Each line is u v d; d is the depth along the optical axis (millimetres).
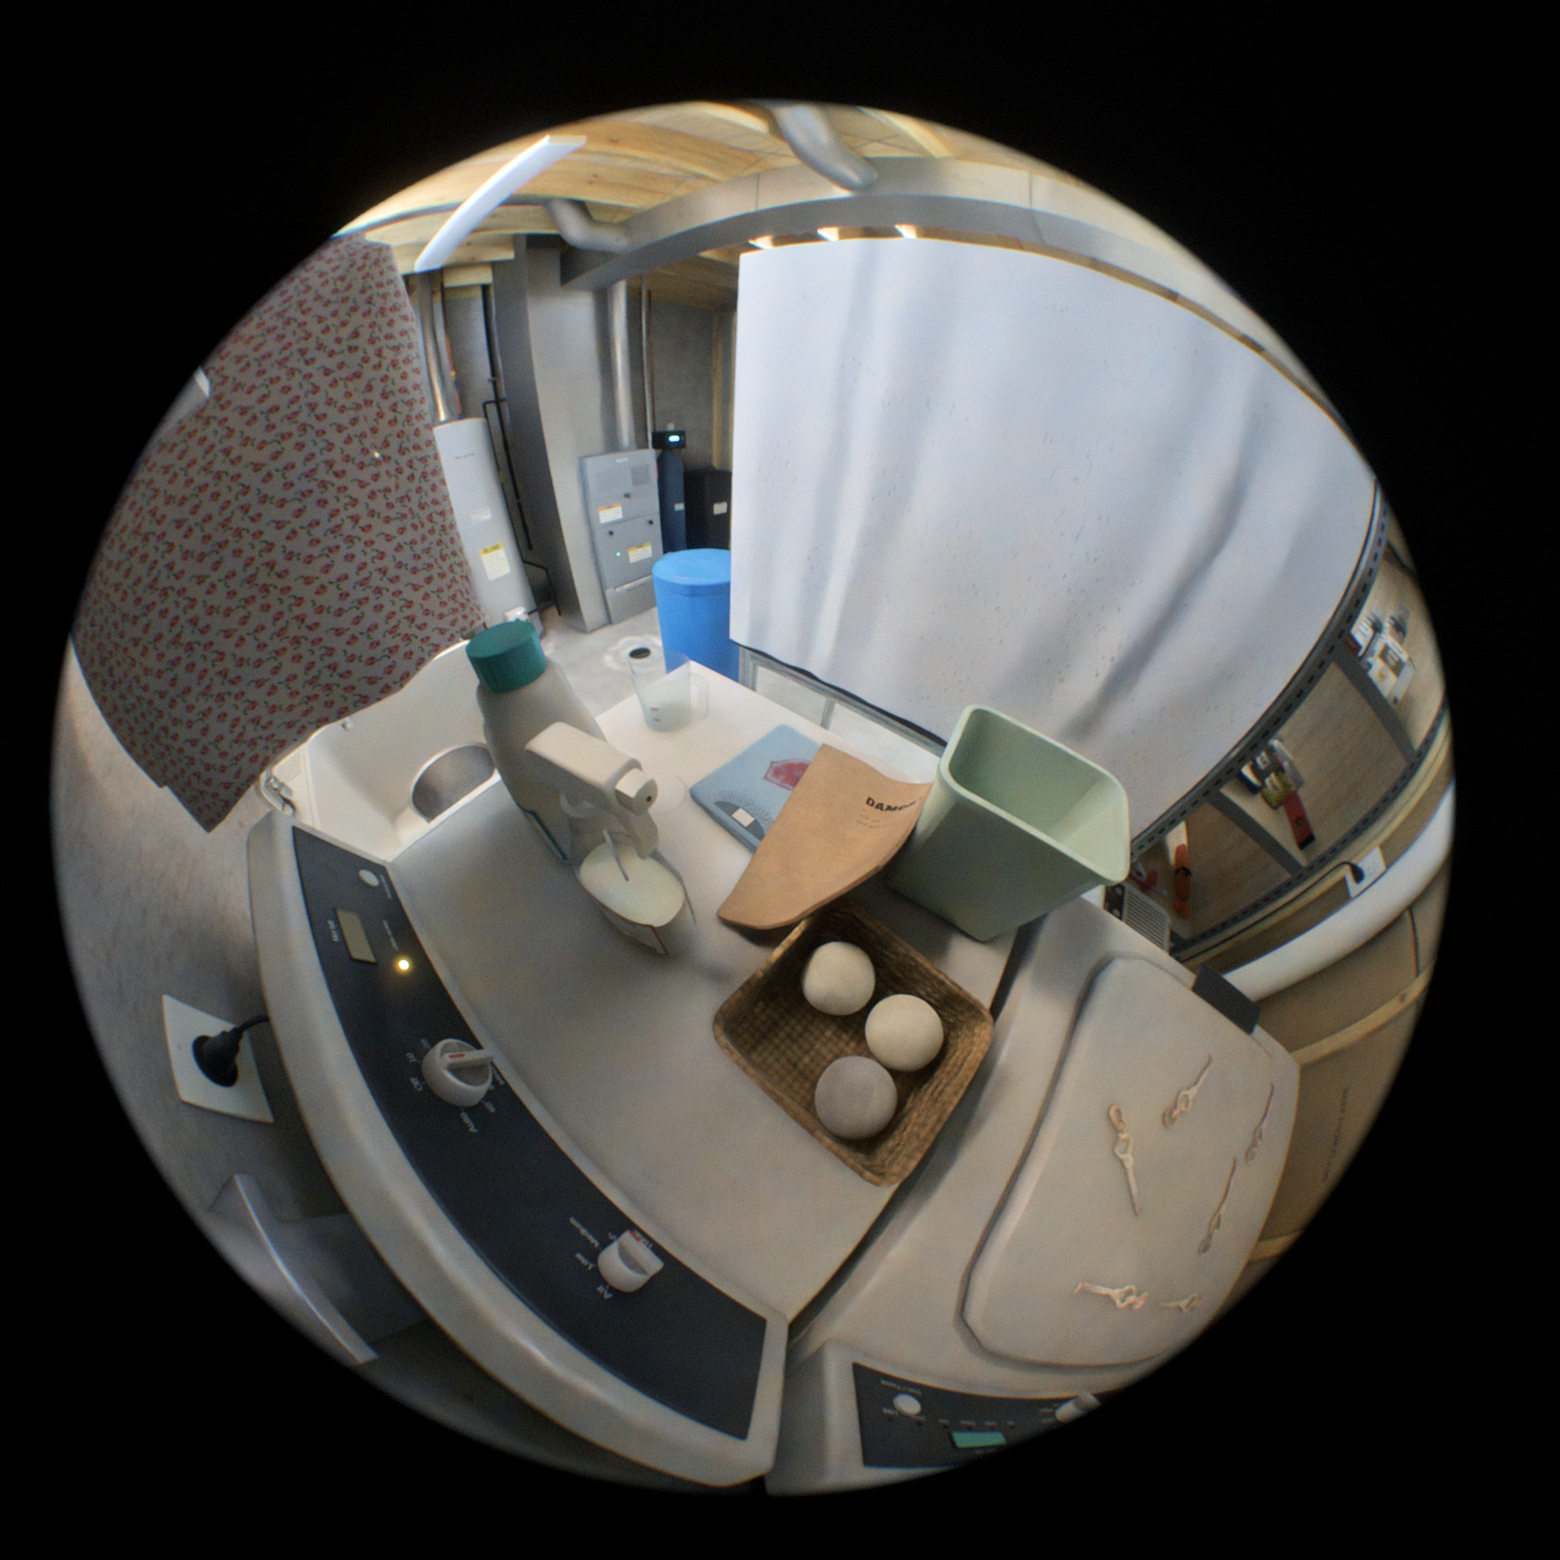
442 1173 141
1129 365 159
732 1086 301
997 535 386
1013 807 376
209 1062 109
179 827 210
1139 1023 306
